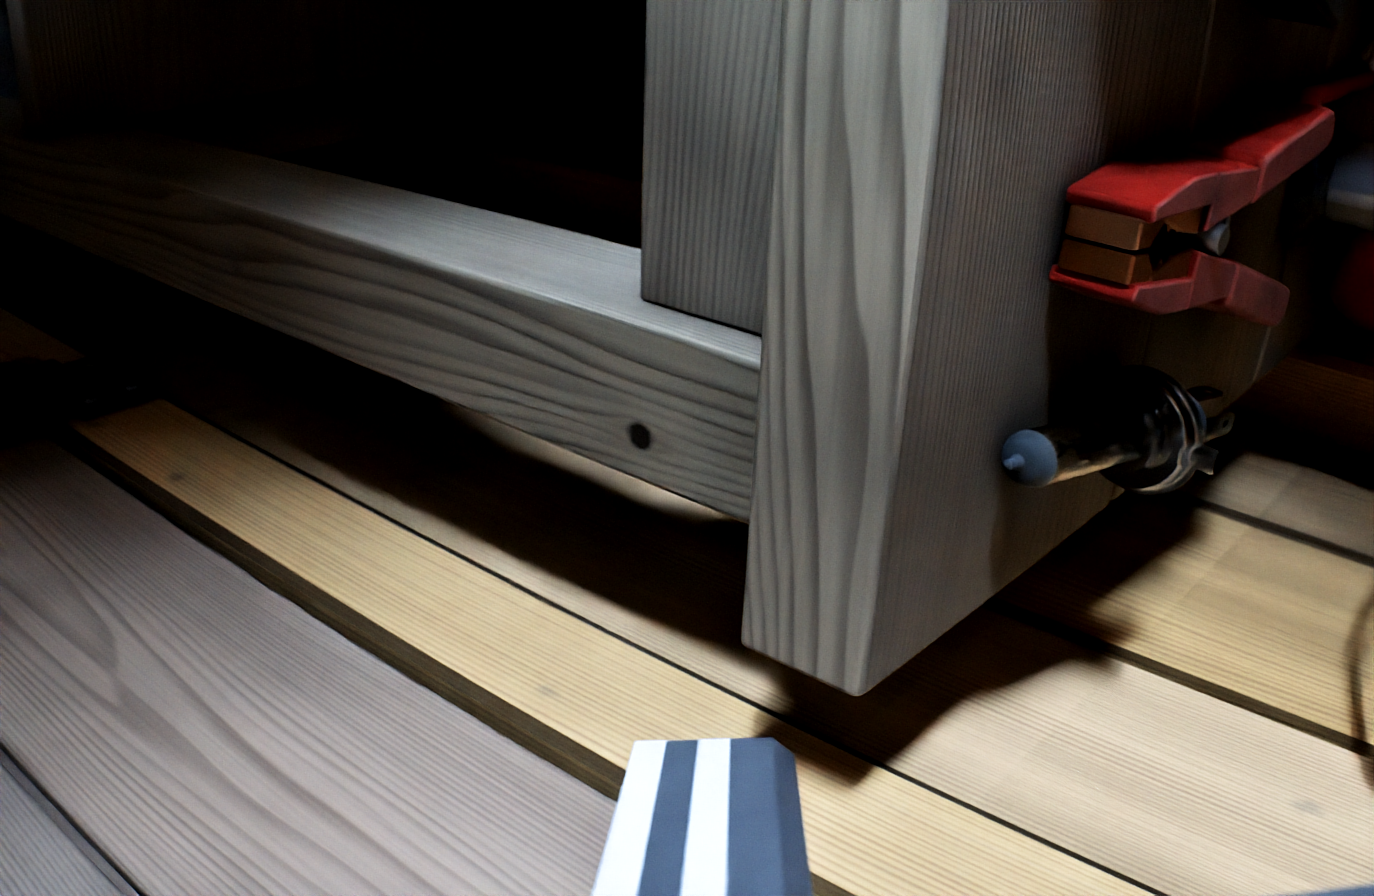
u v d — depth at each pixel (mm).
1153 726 412
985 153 263
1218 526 544
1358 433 617
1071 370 349
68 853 336
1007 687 433
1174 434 336
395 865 342
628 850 92
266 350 702
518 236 445
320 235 455
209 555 492
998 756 398
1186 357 433
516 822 361
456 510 538
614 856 91
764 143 328
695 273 363
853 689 323
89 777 365
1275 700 425
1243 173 330
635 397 378
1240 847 356
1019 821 369
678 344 358
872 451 287
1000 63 254
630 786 107
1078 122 294
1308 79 438
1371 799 375
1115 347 371
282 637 443
